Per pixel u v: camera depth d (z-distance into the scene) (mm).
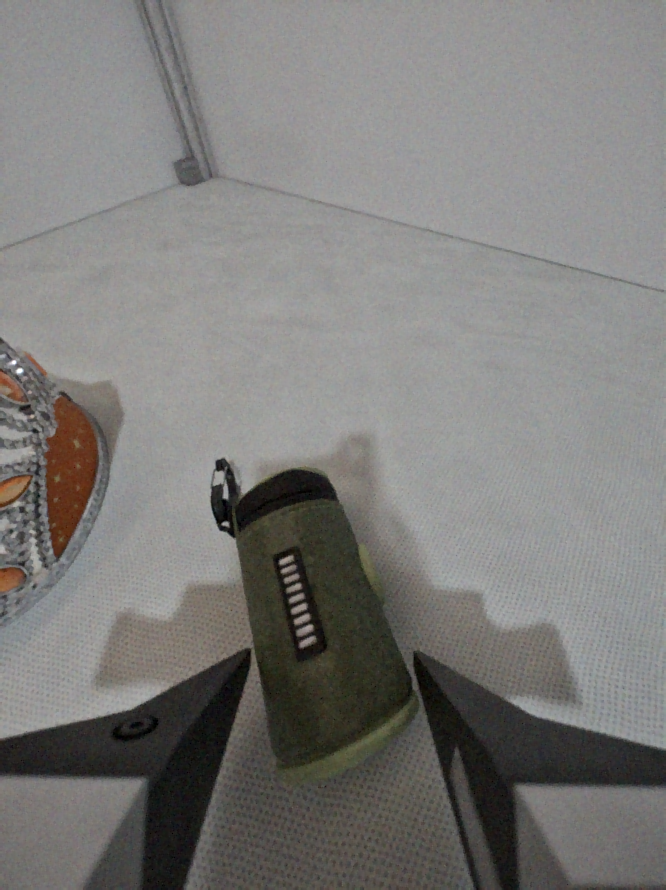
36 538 133
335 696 81
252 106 373
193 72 389
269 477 121
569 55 213
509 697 117
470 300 268
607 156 234
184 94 403
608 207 252
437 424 192
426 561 146
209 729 69
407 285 285
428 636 129
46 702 120
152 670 125
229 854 97
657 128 212
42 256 341
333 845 98
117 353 241
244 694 120
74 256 339
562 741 57
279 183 425
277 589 97
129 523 161
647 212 241
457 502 162
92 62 340
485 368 219
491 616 132
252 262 319
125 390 217
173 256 332
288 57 315
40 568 149
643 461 173
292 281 295
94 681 123
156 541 155
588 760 52
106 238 363
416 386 211
